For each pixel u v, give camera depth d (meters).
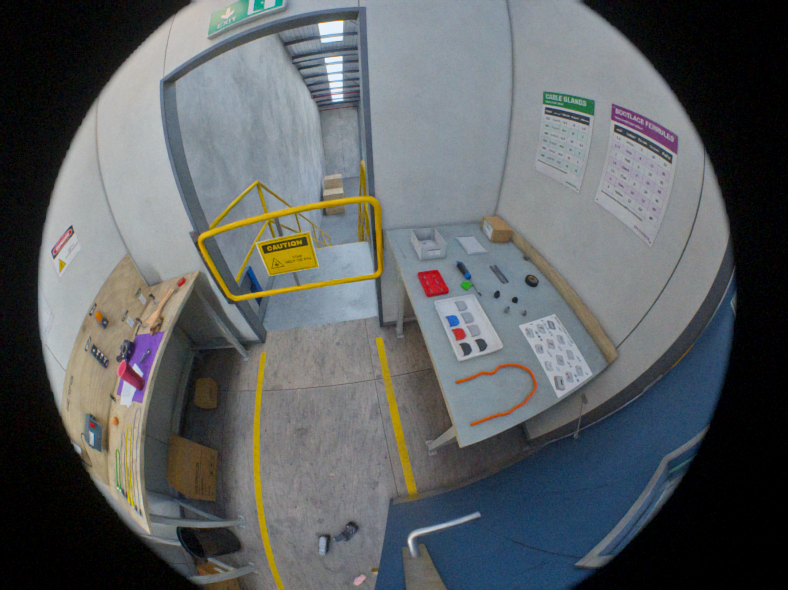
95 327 0.328
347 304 1.960
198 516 0.475
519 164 0.880
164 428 0.784
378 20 0.394
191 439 0.947
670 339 0.230
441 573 0.096
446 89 0.687
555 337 0.634
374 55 0.540
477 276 0.880
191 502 0.544
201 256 0.966
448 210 1.161
